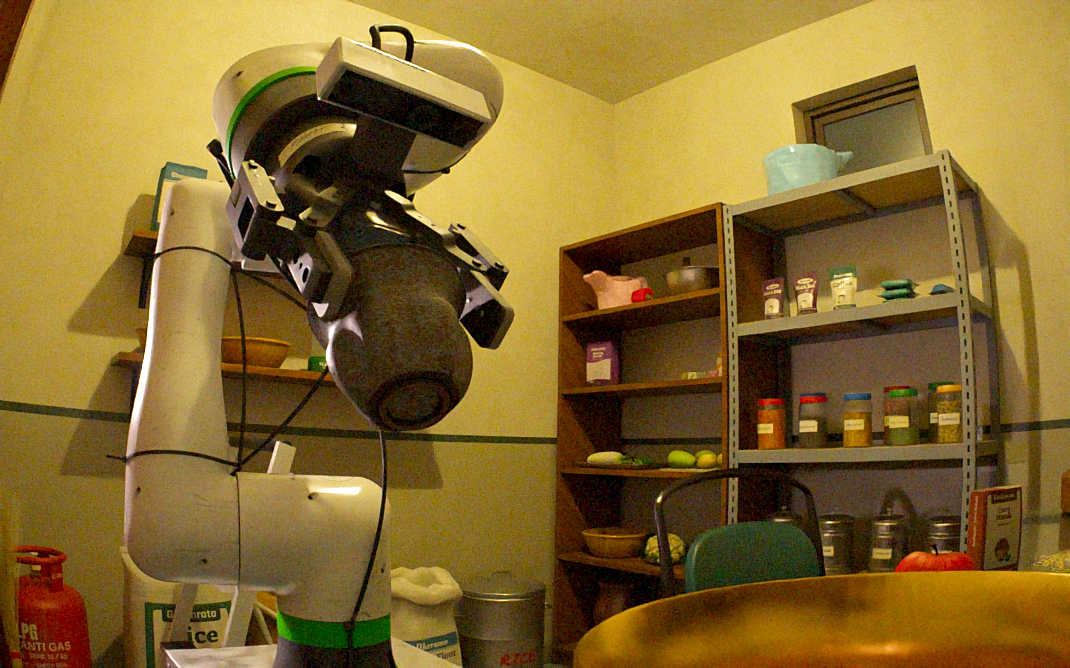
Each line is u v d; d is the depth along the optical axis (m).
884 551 1.935
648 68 3.188
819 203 2.371
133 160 2.046
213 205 0.825
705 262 3.027
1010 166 1.967
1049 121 1.840
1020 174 1.936
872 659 0.124
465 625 2.397
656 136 3.330
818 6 2.525
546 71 3.259
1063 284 1.796
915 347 2.227
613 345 3.054
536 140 3.211
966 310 1.748
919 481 2.147
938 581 0.125
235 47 2.309
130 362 1.813
